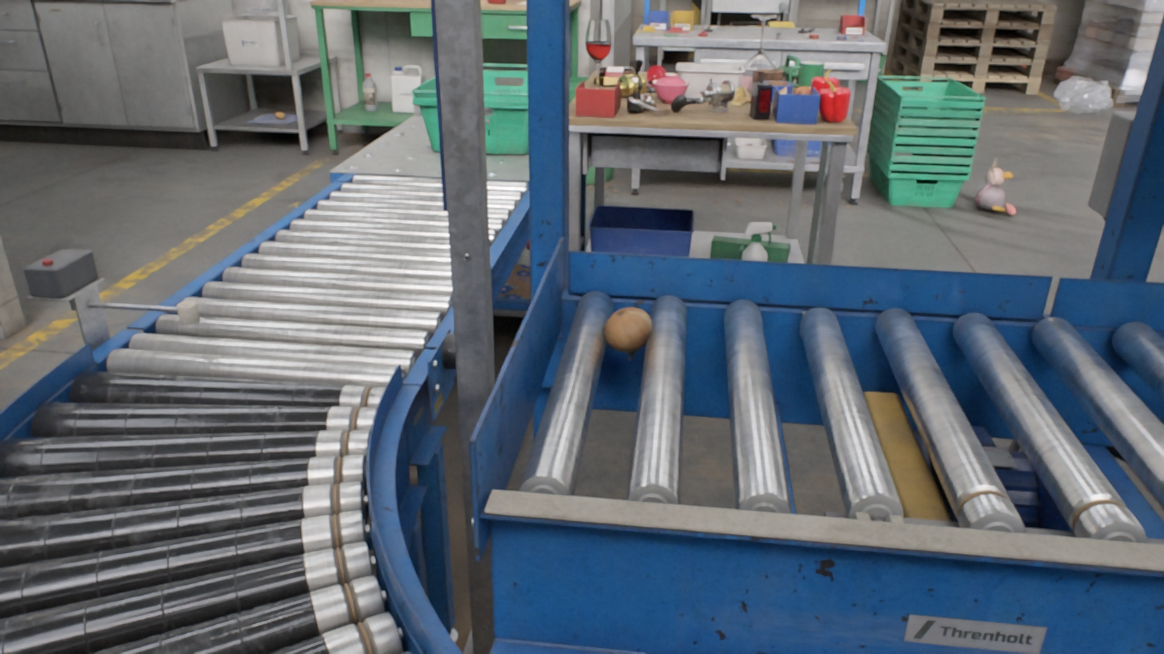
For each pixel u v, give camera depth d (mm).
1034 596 764
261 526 1063
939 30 8014
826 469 2269
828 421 910
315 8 4868
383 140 2958
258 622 918
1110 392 948
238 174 4816
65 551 1050
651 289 1190
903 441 961
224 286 1755
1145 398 1166
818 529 740
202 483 1154
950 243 3908
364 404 1361
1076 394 1002
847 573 778
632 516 753
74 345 2872
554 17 1086
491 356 1408
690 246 2997
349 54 5577
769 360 1209
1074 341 1057
